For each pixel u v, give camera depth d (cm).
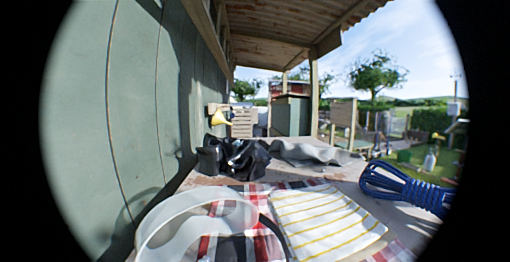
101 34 13.4
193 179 31.5
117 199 16.6
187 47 49.1
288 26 107.4
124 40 18.4
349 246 11.7
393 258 8.6
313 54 124.1
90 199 11.6
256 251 13.5
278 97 190.9
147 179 26.1
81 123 11.9
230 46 124.4
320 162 42.0
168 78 36.9
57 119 8.5
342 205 19.8
